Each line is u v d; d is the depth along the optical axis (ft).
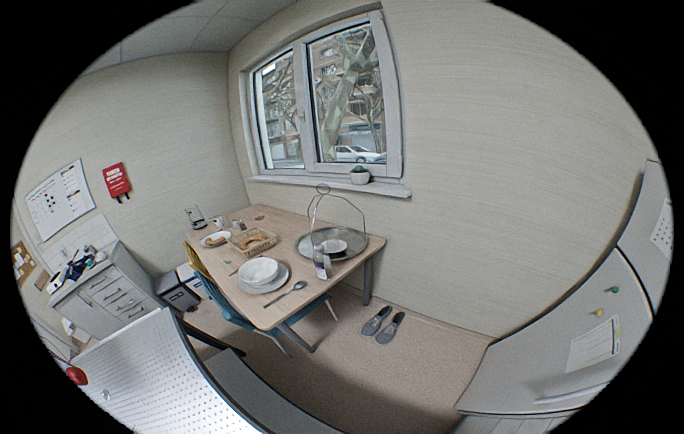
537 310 1.565
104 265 1.522
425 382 1.950
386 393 1.853
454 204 1.885
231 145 4.089
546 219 1.193
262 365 2.478
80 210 1.280
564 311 0.924
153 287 3.071
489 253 1.873
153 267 3.403
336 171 2.851
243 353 2.585
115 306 1.682
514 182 1.287
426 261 2.603
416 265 2.772
